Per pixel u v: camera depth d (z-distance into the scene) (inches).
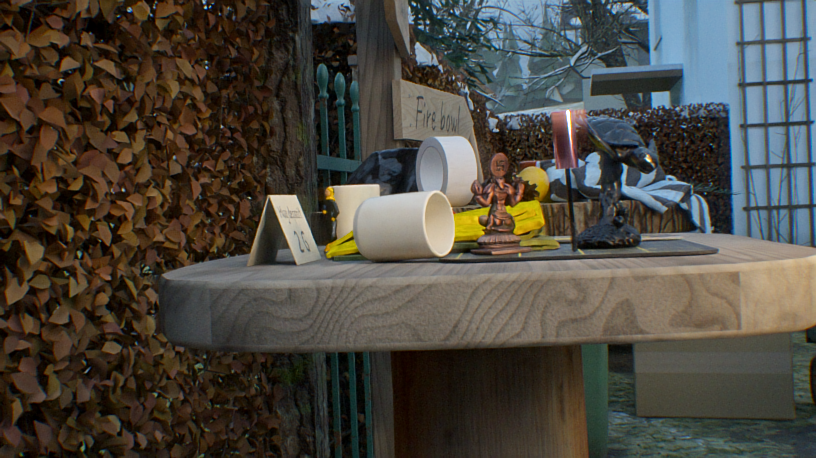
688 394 197.40
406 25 86.42
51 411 50.89
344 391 145.83
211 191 80.81
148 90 64.41
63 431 51.93
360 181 70.82
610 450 175.71
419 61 184.96
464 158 62.78
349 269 33.21
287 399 92.79
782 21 338.83
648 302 28.30
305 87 93.59
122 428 63.37
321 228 65.47
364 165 72.00
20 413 47.31
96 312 56.74
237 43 84.11
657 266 28.73
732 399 195.01
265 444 93.23
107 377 62.78
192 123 73.63
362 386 144.91
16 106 48.89
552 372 38.56
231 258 44.23
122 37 60.70
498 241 35.80
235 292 29.84
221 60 81.88
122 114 64.83
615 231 36.47
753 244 37.91
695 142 347.21
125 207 61.15
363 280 28.94
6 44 49.23
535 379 38.19
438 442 38.49
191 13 72.65
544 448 38.24
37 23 69.19
